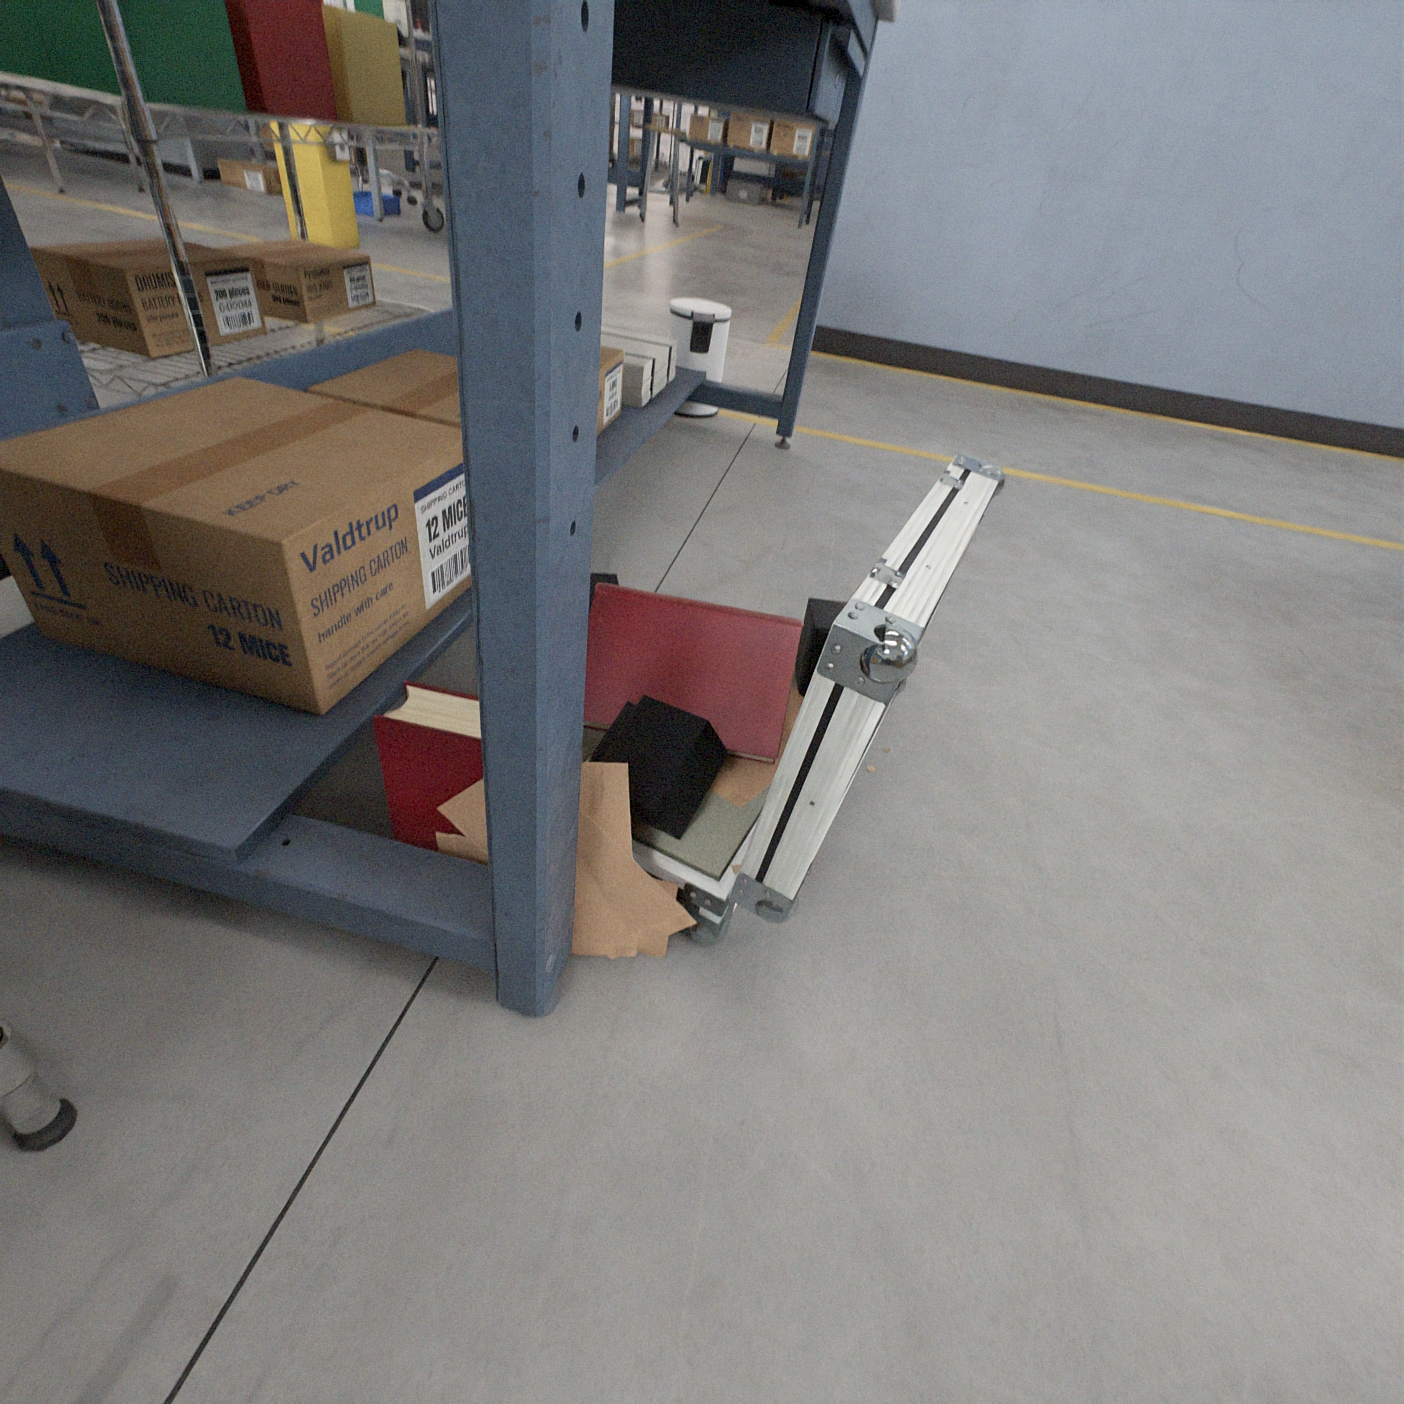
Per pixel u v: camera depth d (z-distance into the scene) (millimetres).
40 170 3879
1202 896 896
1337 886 941
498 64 260
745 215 7916
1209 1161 649
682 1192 576
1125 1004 762
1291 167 2431
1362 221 2467
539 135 271
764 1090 644
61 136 3476
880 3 1384
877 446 2144
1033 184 2592
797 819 600
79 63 1165
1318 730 1227
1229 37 2303
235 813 627
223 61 1274
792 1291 537
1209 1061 724
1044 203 2614
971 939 800
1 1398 454
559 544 384
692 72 1209
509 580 382
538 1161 580
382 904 599
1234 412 2833
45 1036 610
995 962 780
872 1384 504
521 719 436
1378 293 2558
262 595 659
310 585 665
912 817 937
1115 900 872
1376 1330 571
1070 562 1652
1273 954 840
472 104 269
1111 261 2663
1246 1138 670
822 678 521
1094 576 1608
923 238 2747
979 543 1673
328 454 772
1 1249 505
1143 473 2265
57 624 756
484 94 266
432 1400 471
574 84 282
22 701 700
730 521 1592
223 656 719
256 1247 519
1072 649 1338
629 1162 587
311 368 1161
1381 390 2704
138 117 1099
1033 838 936
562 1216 554
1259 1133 675
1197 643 1419
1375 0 2205
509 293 302
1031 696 1197
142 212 3409
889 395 2638
